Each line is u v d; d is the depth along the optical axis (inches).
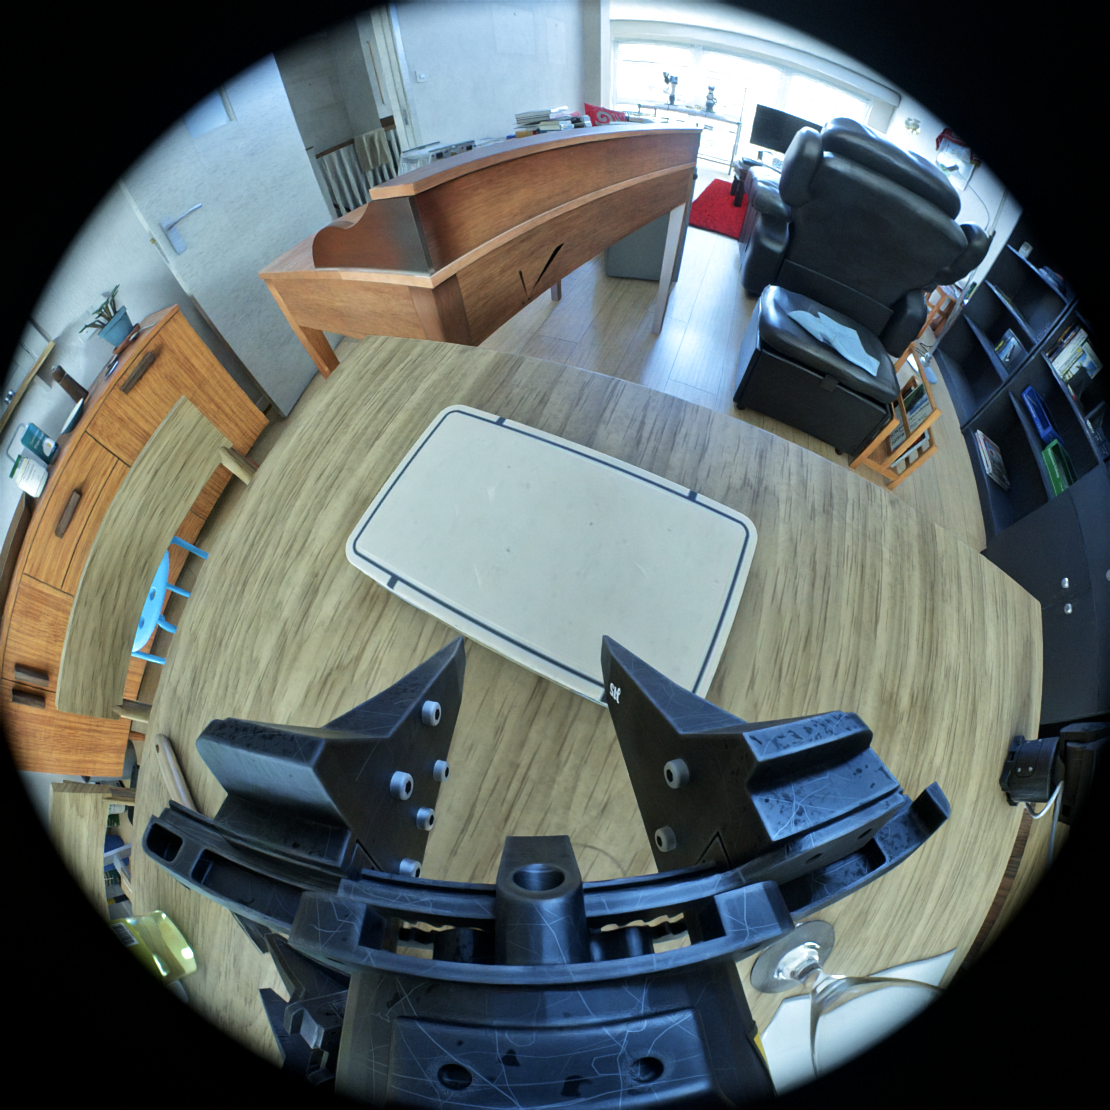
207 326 33.90
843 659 7.73
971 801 5.40
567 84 62.51
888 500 9.33
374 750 2.31
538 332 54.82
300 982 2.85
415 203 10.30
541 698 7.85
